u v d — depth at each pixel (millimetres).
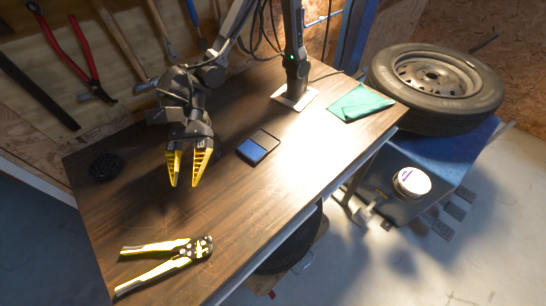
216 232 521
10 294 1184
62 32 499
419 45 1130
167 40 625
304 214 592
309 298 1163
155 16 569
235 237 514
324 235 1362
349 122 744
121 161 625
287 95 811
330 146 680
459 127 884
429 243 1329
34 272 1248
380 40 1711
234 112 779
